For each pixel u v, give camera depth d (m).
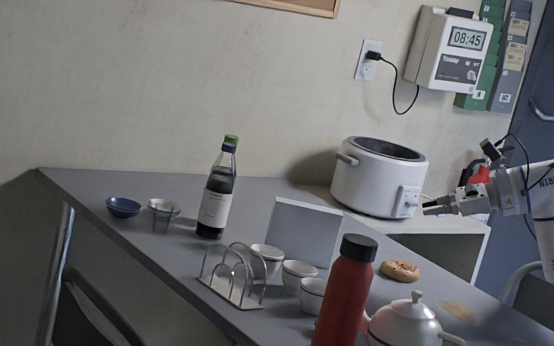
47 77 2.417
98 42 2.463
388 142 2.971
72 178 2.451
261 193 2.719
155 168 2.679
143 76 2.566
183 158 2.720
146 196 2.452
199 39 2.625
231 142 2.289
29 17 2.342
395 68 2.927
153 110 2.616
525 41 3.313
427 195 3.325
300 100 2.885
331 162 3.032
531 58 3.383
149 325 2.841
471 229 2.981
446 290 2.306
